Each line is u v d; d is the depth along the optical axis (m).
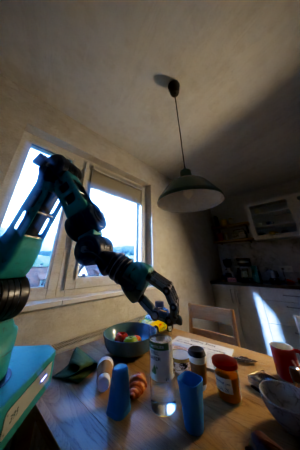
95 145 1.610
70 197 0.452
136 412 0.475
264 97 1.332
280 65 1.118
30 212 0.452
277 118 1.527
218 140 1.791
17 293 0.422
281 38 0.984
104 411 0.480
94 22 0.909
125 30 0.942
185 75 1.170
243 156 2.063
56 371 0.664
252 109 1.435
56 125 1.355
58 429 0.429
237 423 0.439
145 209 2.044
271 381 0.504
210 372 0.647
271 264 2.542
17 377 0.379
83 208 0.414
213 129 1.643
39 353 0.481
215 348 0.813
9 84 1.172
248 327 2.090
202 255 2.607
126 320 1.301
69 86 1.233
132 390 0.524
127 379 0.504
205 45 1.011
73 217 0.408
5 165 1.009
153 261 1.731
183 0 0.837
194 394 0.428
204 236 2.880
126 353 0.711
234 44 1.008
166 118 1.513
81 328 1.052
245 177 2.567
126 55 1.054
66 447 0.386
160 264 1.800
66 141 1.380
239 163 2.207
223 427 0.429
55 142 1.376
